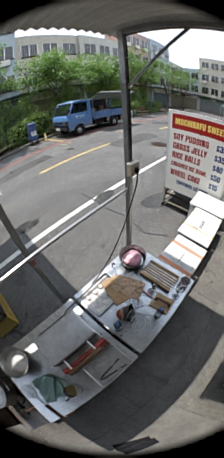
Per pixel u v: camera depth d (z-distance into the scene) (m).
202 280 1.897
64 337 0.735
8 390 0.497
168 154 2.323
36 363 0.721
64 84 7.903
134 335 0.888
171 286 1.094
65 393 0.536
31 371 0.670
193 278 1.938
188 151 2.063
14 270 0.651
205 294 1.750
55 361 0.625
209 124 1.603
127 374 1.178
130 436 0.554
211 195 2.189
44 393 0.557
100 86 10.035
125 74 0.570
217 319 1.483
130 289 1.116
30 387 0.574
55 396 0.550
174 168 2.398
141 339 0.863
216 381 0.917
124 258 1.276
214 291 1.756
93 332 0.762
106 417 0.779
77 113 6.706
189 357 1.227
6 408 0.465
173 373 1.123
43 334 0.739
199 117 1.635
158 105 14.845
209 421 0.509
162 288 1.105
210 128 1.628
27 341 0.833
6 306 1.707
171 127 2.007
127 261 1.245
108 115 8.071
